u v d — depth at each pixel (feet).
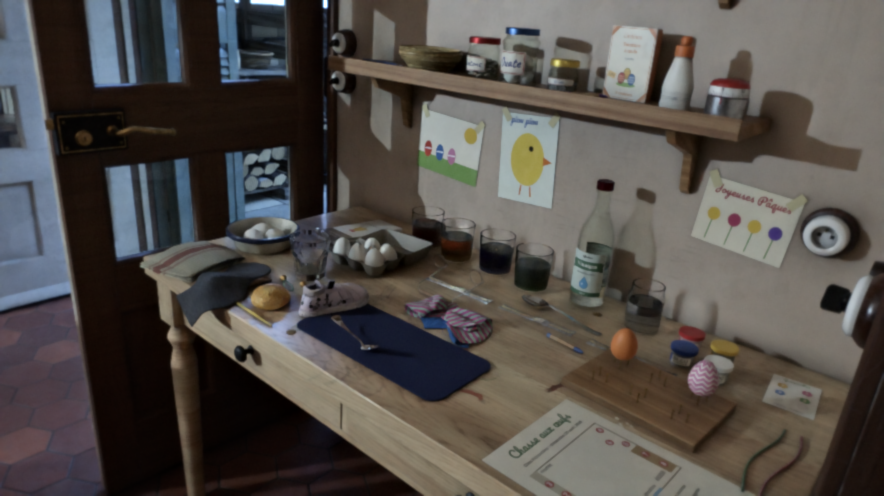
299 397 3.815
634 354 3.428
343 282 4.410
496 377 3.399
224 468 6.112
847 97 3.290
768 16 3.445
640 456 2.857
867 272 3.409
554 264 4.758
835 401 3.402
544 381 3.394
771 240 3.692
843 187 3.392
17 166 8.290
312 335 3.666
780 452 2.958
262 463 6.211
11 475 5.839
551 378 3.427
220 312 3.978
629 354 3.410
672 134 3.503
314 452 6.414
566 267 4.692
